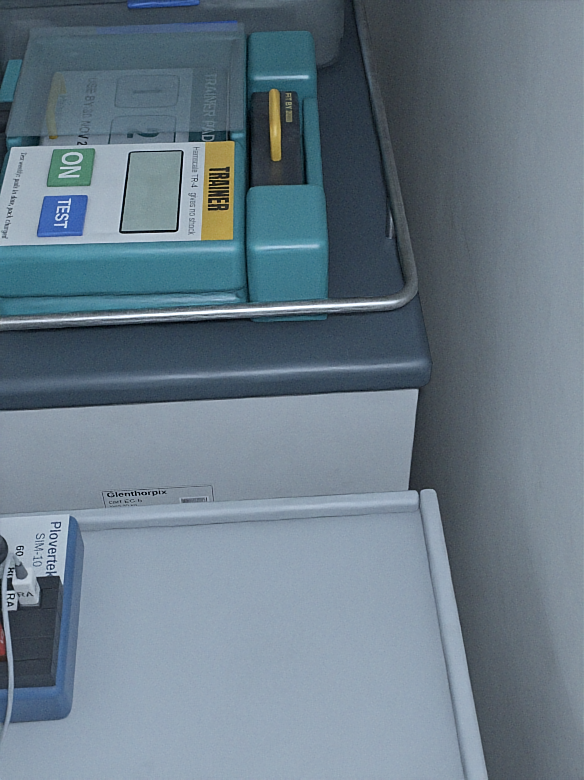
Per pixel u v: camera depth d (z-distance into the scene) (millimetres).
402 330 776
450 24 874
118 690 668
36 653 623
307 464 861
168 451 838
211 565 726
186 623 698
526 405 692
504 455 763
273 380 757
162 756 640
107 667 678
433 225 1009
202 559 729
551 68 595
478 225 809
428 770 633
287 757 639
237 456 848
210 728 651
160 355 763
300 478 873
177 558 730
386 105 1298
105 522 737
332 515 746
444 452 1016
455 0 849
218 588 714
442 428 1020
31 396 754
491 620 840
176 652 684
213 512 738
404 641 687
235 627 695
